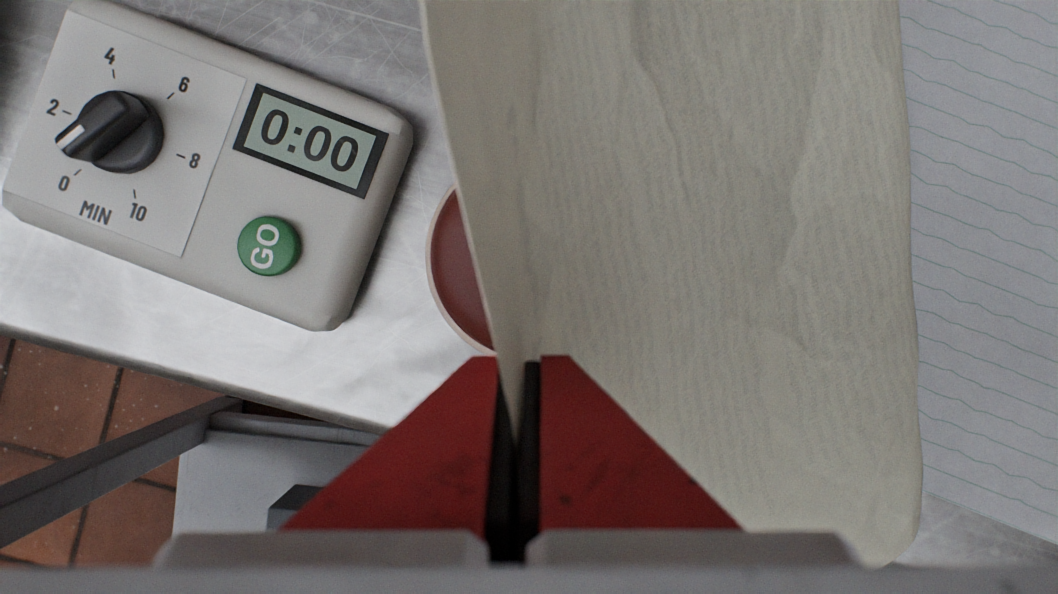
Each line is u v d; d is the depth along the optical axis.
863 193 0.203
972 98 0.252
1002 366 0.254
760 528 0.221
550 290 0.115
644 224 0.148
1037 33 0.252
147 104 0.226
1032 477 0.255
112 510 1.167
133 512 1.167
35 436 1.164
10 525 0.642
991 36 0.252
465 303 0.146
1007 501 0.256
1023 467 0.255
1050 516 0.256
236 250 0.231
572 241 0.124
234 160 0.230
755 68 0.171
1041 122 0.252
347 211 0.231
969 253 0.254
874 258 0.209
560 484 0.072
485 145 0.078
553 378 0.092
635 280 0.148
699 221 0.165
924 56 0.252
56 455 1.165
